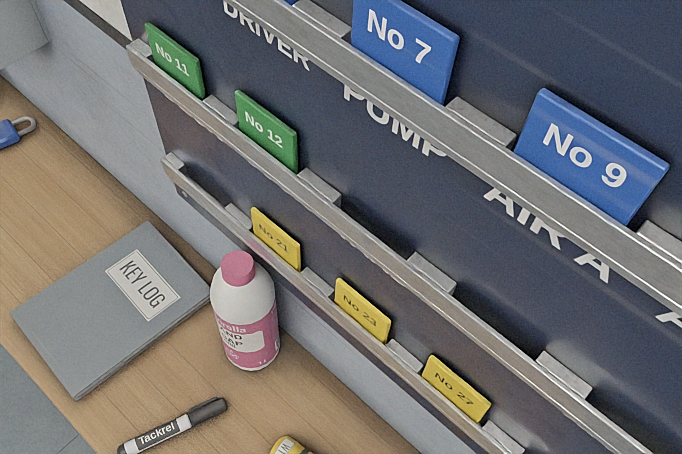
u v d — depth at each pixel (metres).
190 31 0.475
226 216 0.635
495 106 0.307
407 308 0.514
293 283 0.622
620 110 0.260
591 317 0.357
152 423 0.781
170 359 0.824
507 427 0.523
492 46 0.285
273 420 0.789
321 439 0.779
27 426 1.602
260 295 0.680
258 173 0.551
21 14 0.717
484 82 0.302
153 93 0.604
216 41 0.457
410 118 0.334
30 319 0.829
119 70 0.673
